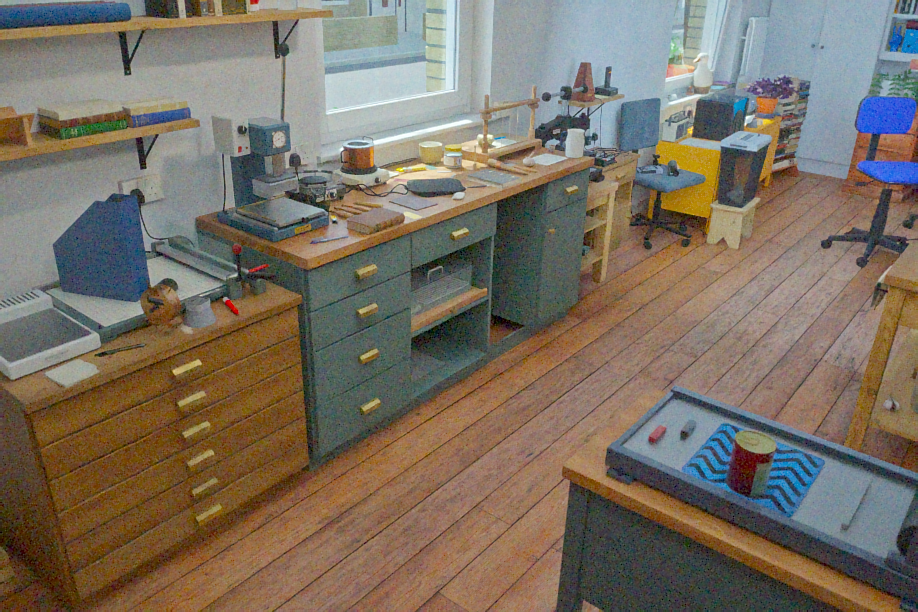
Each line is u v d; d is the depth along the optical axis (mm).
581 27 4593
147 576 2421
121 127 2377
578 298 4456
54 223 2466
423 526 2667
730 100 5514
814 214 6036
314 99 3160
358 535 2618
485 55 4018
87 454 2086
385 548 2564
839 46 6705
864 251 5293
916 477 1609
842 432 3252
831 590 1397
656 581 1688
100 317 2247
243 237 2697
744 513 1518
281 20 2923
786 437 1763
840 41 6687
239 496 2588
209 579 2417
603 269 4655
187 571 2445
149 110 2436
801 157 7766
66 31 2138
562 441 3150
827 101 6911
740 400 3471
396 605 2341
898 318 2811
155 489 2302
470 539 2613
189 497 2416
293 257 2546
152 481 2284
